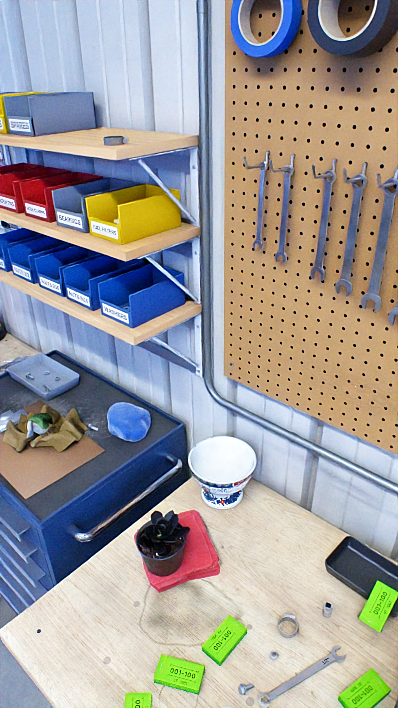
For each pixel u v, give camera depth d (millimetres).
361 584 988
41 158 1362
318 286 875
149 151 870
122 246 935
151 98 1015
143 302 1028
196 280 1104
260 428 1169
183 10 863
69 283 1156
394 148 695
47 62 1169
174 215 1016
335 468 1054
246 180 889
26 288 1236
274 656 872
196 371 1233
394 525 1003
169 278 1037
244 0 721
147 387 1432
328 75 716
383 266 759
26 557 1126
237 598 972
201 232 1024
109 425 1312
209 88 896
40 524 1058
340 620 926
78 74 1121
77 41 1089
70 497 1133
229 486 1099
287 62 750
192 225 1044
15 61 1252
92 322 1082
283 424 1110
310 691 818
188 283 1143
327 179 772
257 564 1039
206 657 873
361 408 915
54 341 1724
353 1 652
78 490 1152
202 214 999
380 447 951
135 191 1048
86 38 1050
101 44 1030
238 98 833
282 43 709
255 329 1019
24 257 1319
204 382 1243
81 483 1171
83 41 1060
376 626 898
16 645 895
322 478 1093
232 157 890
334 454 1025
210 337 1148
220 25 827
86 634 913
